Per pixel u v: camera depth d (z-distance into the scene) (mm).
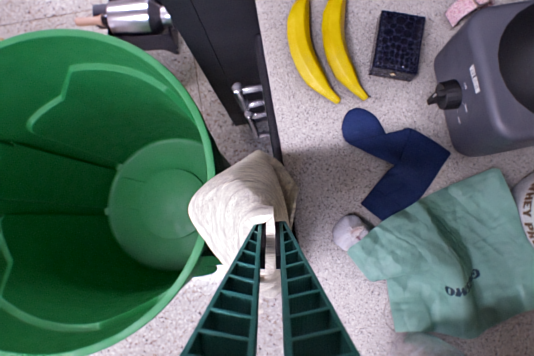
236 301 123
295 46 556
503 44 432
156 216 1441
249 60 901
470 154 525
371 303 535
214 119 1516
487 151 492
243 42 808
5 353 667
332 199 556
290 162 565
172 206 1444
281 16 595
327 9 566
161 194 1451
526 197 501
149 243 1446
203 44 788
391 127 567
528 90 413
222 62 887
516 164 554
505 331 525
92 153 1270
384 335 529
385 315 533
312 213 554
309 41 562
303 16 563
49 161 1099
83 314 861
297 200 557
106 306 935
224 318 114
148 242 1447
